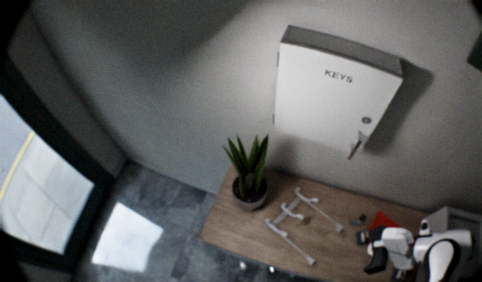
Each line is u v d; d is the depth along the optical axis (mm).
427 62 416
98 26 697
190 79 807
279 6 472
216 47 644
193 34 626
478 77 352
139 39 706
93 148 1616
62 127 1239
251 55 628
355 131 600
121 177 1985
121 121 1395
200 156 1359
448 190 752
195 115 1000
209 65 717
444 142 575
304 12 463
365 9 395
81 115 1409
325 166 966
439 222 774
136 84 957
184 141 1267
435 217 823
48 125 1126
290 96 589
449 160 622
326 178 1048
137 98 1060
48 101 1074
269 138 944
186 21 591
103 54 843
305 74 512
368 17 407
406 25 376
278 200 1042
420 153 668
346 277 834
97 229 1705
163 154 1588
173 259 1607
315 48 453
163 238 1696
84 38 783
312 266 875
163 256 1616
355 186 1015
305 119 640
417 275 767
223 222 995
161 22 616
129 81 956
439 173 699
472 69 350
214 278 1534
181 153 1435
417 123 577
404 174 798
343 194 1042
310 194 1051
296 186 1075
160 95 964
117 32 703
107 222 1747
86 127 1490
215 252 1644
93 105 1371
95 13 639
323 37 477
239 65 676
